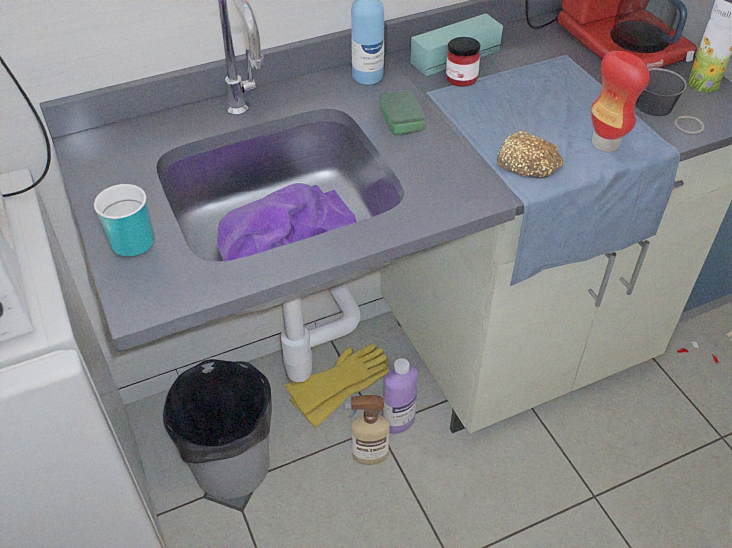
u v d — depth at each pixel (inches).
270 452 80.83
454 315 71.48
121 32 57.10
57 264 55.86
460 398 76.72
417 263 76.10
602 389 85.97
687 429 82.56
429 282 74.71
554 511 76.43
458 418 80.51
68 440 51.23
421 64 64.92
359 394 85.67
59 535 57.99
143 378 83.37
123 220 48.63
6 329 47.14
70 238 67.38
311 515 76.21
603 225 59.74
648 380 86.76
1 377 46.94
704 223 69.17
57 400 48.28
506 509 76.58
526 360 72.37
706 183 64.89
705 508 76.61
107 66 58.39
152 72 60.23
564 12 69.31
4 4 52.46
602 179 56.33
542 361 73.82
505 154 56.39
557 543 74.27
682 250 70.77
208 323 81.86
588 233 59.78
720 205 68.24
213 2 58.50
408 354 89.22
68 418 49.80
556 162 56.45
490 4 68.38
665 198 60.67
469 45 62.31
